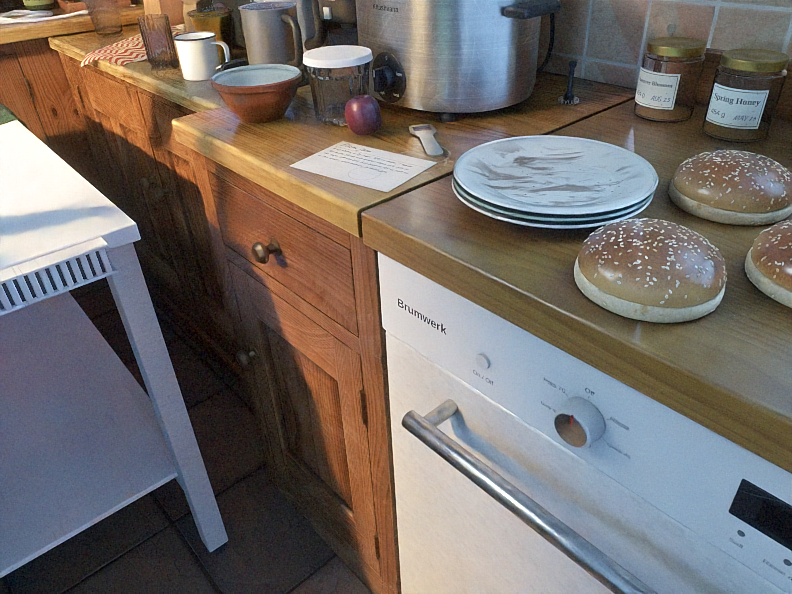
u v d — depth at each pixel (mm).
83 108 1802
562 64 1052
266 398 1180
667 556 520
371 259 689
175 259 1714
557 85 1000
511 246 559
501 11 784
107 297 2095
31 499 1107
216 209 986
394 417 799
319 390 967
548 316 486
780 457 382
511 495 565
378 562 1076
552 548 645
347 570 1218
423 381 707
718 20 843
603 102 914
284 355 1021
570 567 634
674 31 841
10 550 1020
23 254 781
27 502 1101
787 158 708
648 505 513
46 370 1413
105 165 1873
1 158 1083
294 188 717
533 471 616
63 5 1871
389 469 885
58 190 952
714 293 450
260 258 844
